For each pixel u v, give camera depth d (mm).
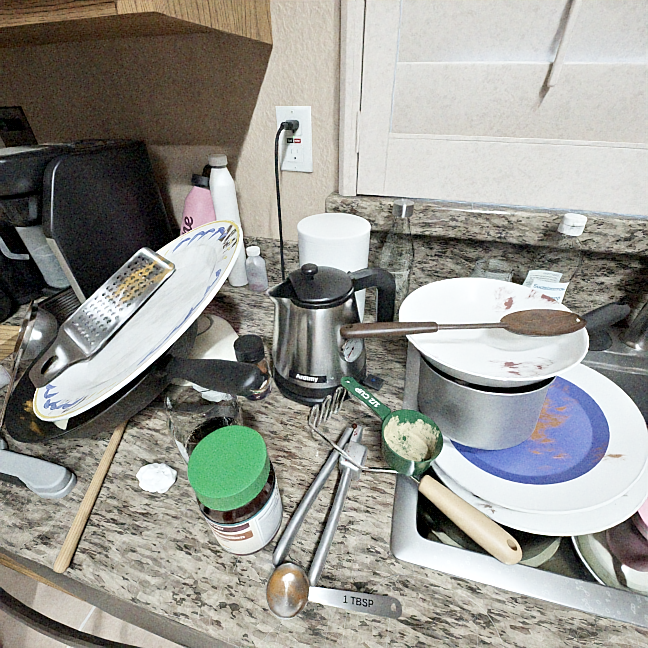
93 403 353
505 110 492
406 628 280
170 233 737
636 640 269
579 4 392
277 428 450
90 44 611
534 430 422
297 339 427
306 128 598
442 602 294
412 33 468
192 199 662
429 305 492
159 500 370
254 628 281
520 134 513
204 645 560
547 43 439
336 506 342
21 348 492
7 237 654
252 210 732
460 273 669
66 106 698
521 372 379
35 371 478
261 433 443
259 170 673
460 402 377
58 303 641
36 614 361
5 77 694
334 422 458
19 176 467
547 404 447
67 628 352
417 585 305
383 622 283
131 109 666
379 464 406
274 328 455
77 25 465
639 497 326
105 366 448
